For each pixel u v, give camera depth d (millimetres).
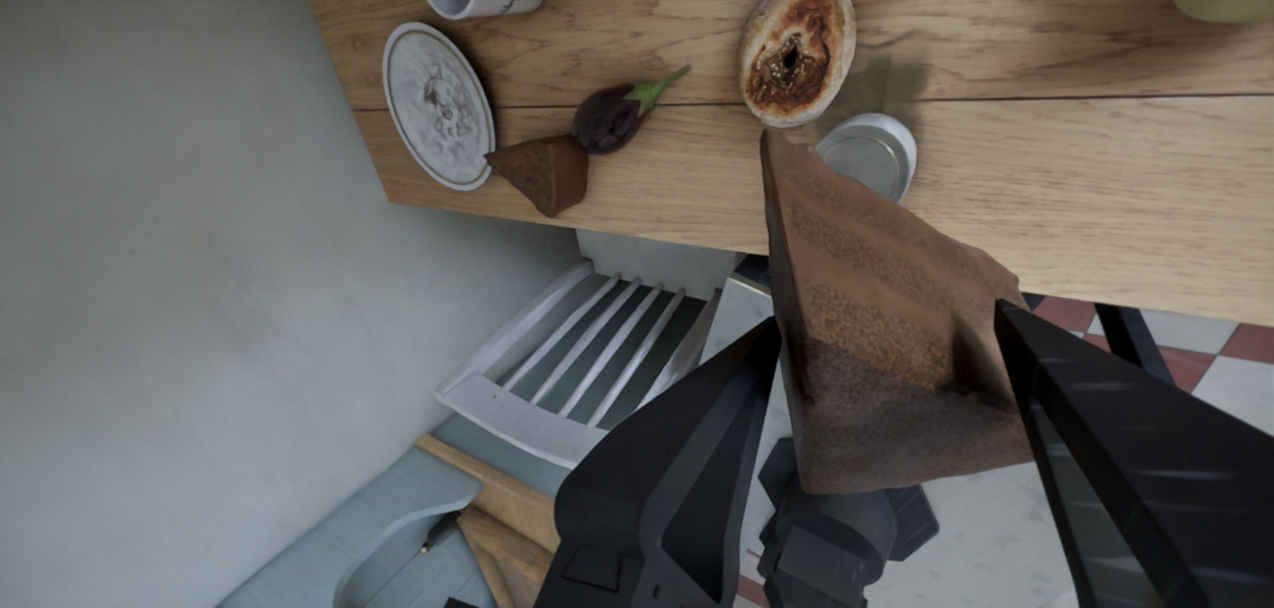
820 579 502
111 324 573
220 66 609
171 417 640
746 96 376
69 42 503
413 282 908
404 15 558
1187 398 66
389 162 725
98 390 575
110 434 592
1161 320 933
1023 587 529
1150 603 72
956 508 521
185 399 649
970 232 373
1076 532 80
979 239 373
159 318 609
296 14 666
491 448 941
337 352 812
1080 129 310
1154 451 61
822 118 385
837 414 108
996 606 564
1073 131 313
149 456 629
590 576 82
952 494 514
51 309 530
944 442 120
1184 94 280
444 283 969
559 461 665
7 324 506
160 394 625
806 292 88
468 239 998
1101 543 78
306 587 727
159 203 587
